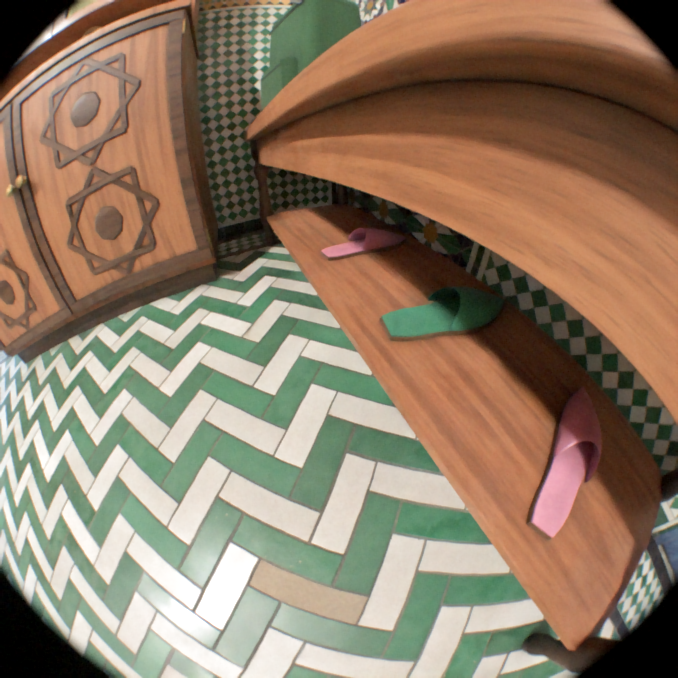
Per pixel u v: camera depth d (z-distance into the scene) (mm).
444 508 254
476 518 165
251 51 455
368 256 534
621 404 217
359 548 221
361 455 324
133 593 92
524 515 147
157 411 353
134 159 330
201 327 529
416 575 184
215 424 350
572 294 69
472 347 326
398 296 418
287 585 176
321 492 281
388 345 331
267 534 229
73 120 147
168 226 488
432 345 330
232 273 720
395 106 114
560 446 176
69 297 395
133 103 232
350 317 375
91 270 411
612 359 238
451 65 54
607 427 190
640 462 123
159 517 213
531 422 227
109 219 375
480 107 69
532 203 73
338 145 198
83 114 157
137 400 363
